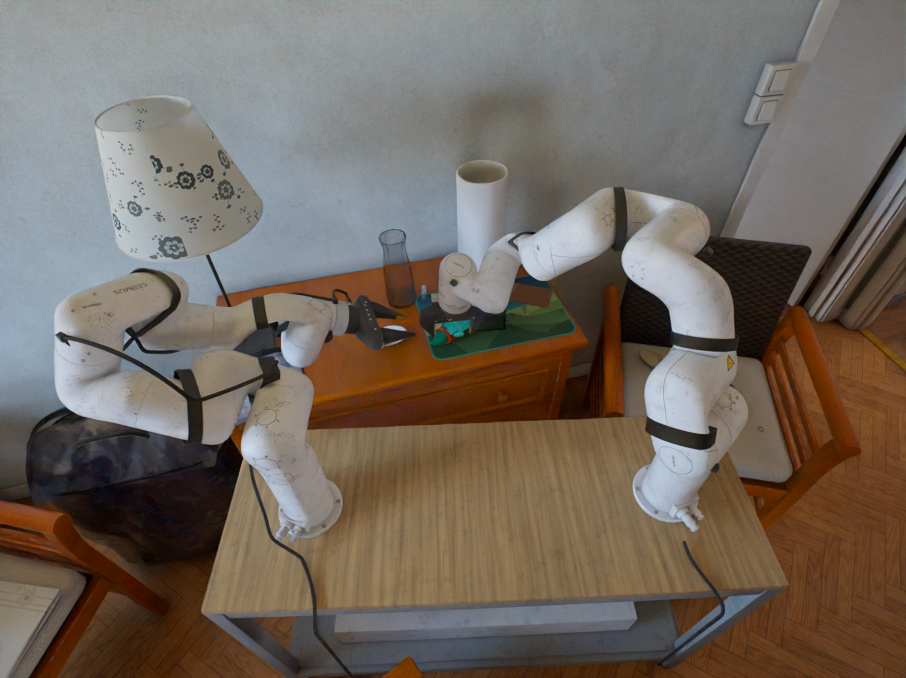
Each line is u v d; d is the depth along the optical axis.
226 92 1.055
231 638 1.464
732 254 1.454
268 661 1.161
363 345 1.252
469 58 1.130
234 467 1.396
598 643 1.309
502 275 0.974
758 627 1.457
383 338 1.096
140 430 1.239
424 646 1.312
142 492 1.305
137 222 0.865
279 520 0.992
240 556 0.944
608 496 1.014
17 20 0.885
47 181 1.086
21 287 1.239
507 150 1.315
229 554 0.947
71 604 1.169
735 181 1.589
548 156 1.358
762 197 2.340
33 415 1.537
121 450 1.237
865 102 1.837
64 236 1.179
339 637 1.281
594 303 1.833
